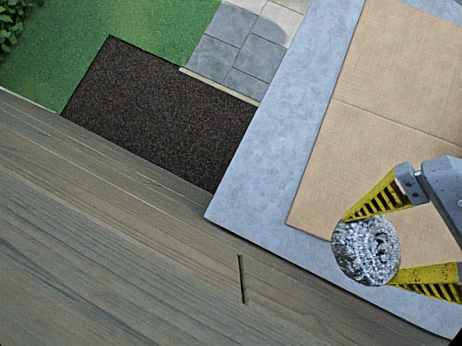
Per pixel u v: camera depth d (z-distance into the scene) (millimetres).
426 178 190
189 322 106
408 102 397
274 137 400
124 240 159
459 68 403
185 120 1532
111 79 1585
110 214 195
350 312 265
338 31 423
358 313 279
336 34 422
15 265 87
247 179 392
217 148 1501
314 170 386
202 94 1552
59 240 119
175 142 1514
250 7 1611
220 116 1529
